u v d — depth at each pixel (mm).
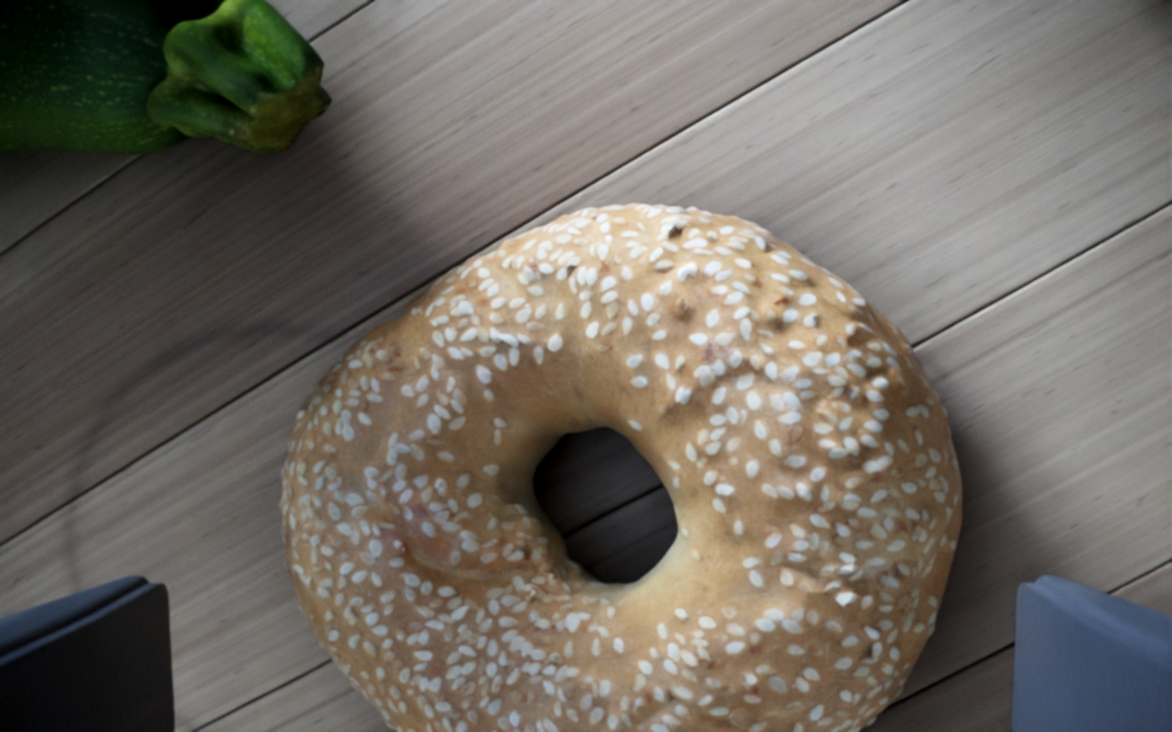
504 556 197
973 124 202
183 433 233
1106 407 198
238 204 230
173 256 233
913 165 204
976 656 202
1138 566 196
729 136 211
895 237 205
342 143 226
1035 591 92
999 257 201
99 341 236
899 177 205
